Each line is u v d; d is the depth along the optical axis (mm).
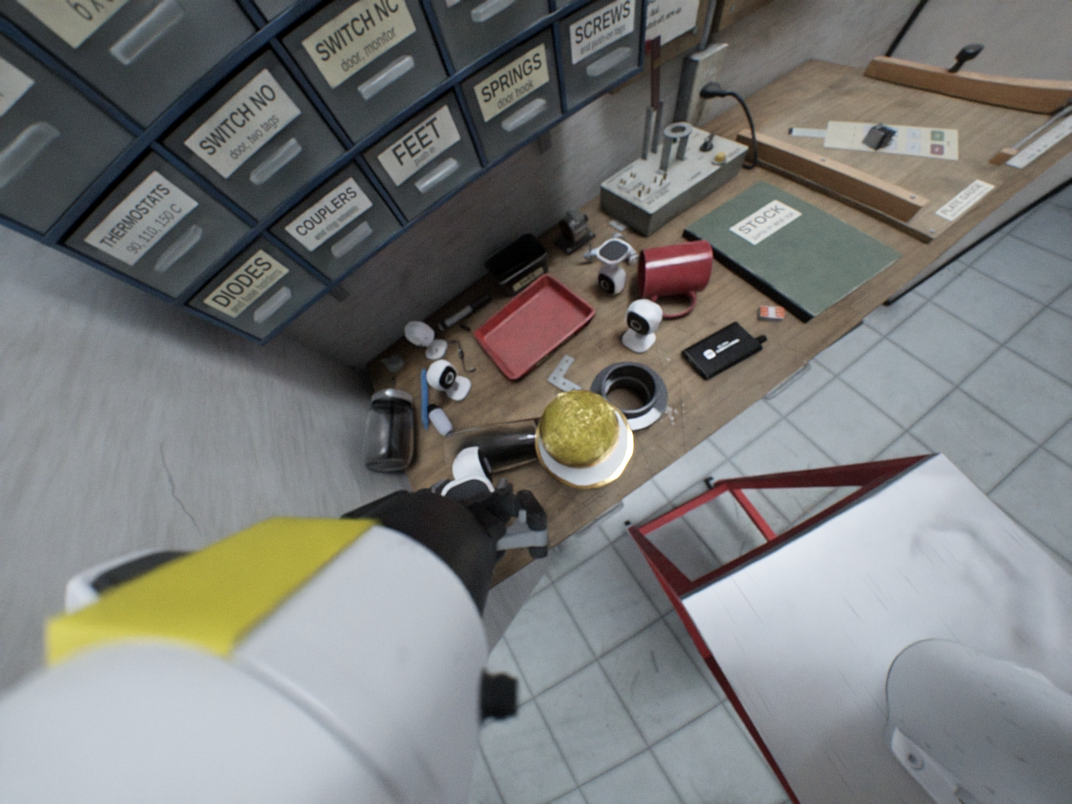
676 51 413
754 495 1027
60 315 191
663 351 425
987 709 194
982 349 945
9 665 102
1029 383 864
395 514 102
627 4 240
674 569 452
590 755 887
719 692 856
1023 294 956
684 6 362
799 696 279
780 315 382
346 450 427
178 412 242
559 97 285
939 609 267
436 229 473
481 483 231
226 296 257
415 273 516
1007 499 788
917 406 958
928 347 1008
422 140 251
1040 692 192
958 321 1002
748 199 458
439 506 118
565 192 552
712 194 505
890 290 358
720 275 442
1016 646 238
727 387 380
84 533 146
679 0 353
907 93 450
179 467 218
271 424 332
